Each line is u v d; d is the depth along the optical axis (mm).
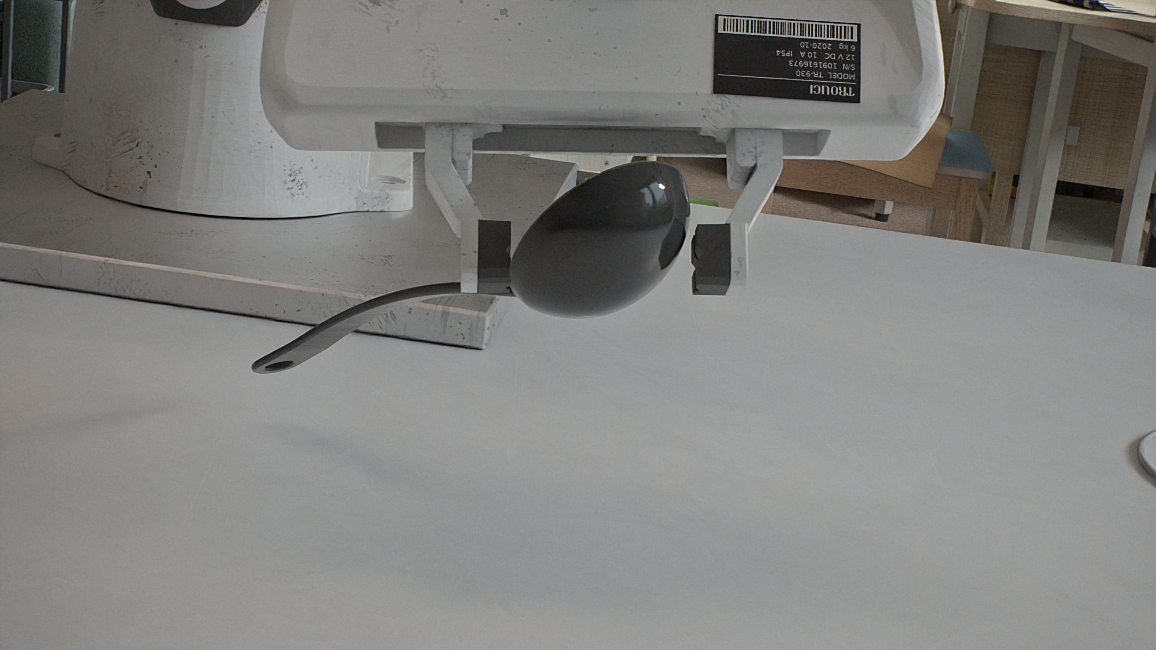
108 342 764
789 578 622
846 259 1031
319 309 811
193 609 552
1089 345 926
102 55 919
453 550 612
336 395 737
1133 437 800
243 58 893
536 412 744
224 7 884
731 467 712
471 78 576
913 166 3526
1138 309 1002
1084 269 1073
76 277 819
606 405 762
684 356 835
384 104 573
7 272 822
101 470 640
